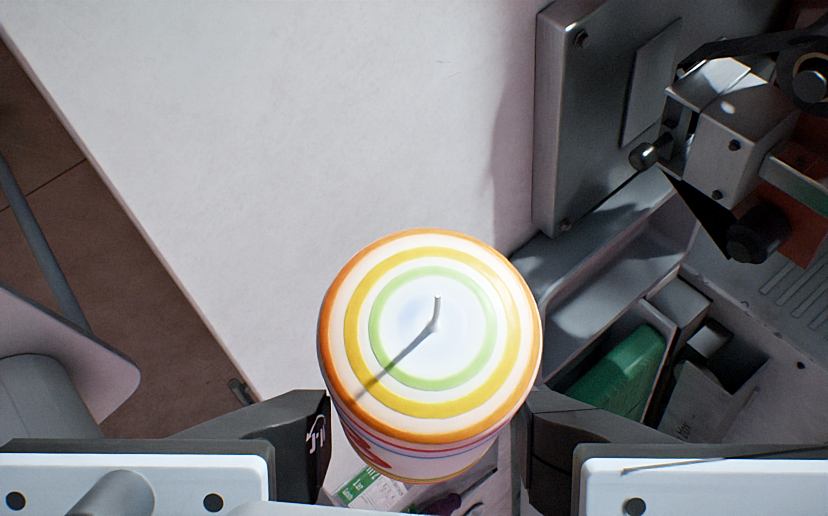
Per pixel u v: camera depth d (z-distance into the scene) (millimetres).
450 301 154
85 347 733
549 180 576
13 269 1332
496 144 532
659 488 102
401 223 514
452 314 153
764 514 102
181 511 104
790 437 856
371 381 149
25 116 1172
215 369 1918
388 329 152
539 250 653
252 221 413
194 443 111
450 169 512
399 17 391
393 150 458
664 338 809
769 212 569
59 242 1361
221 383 1974
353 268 160
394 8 385
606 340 966
